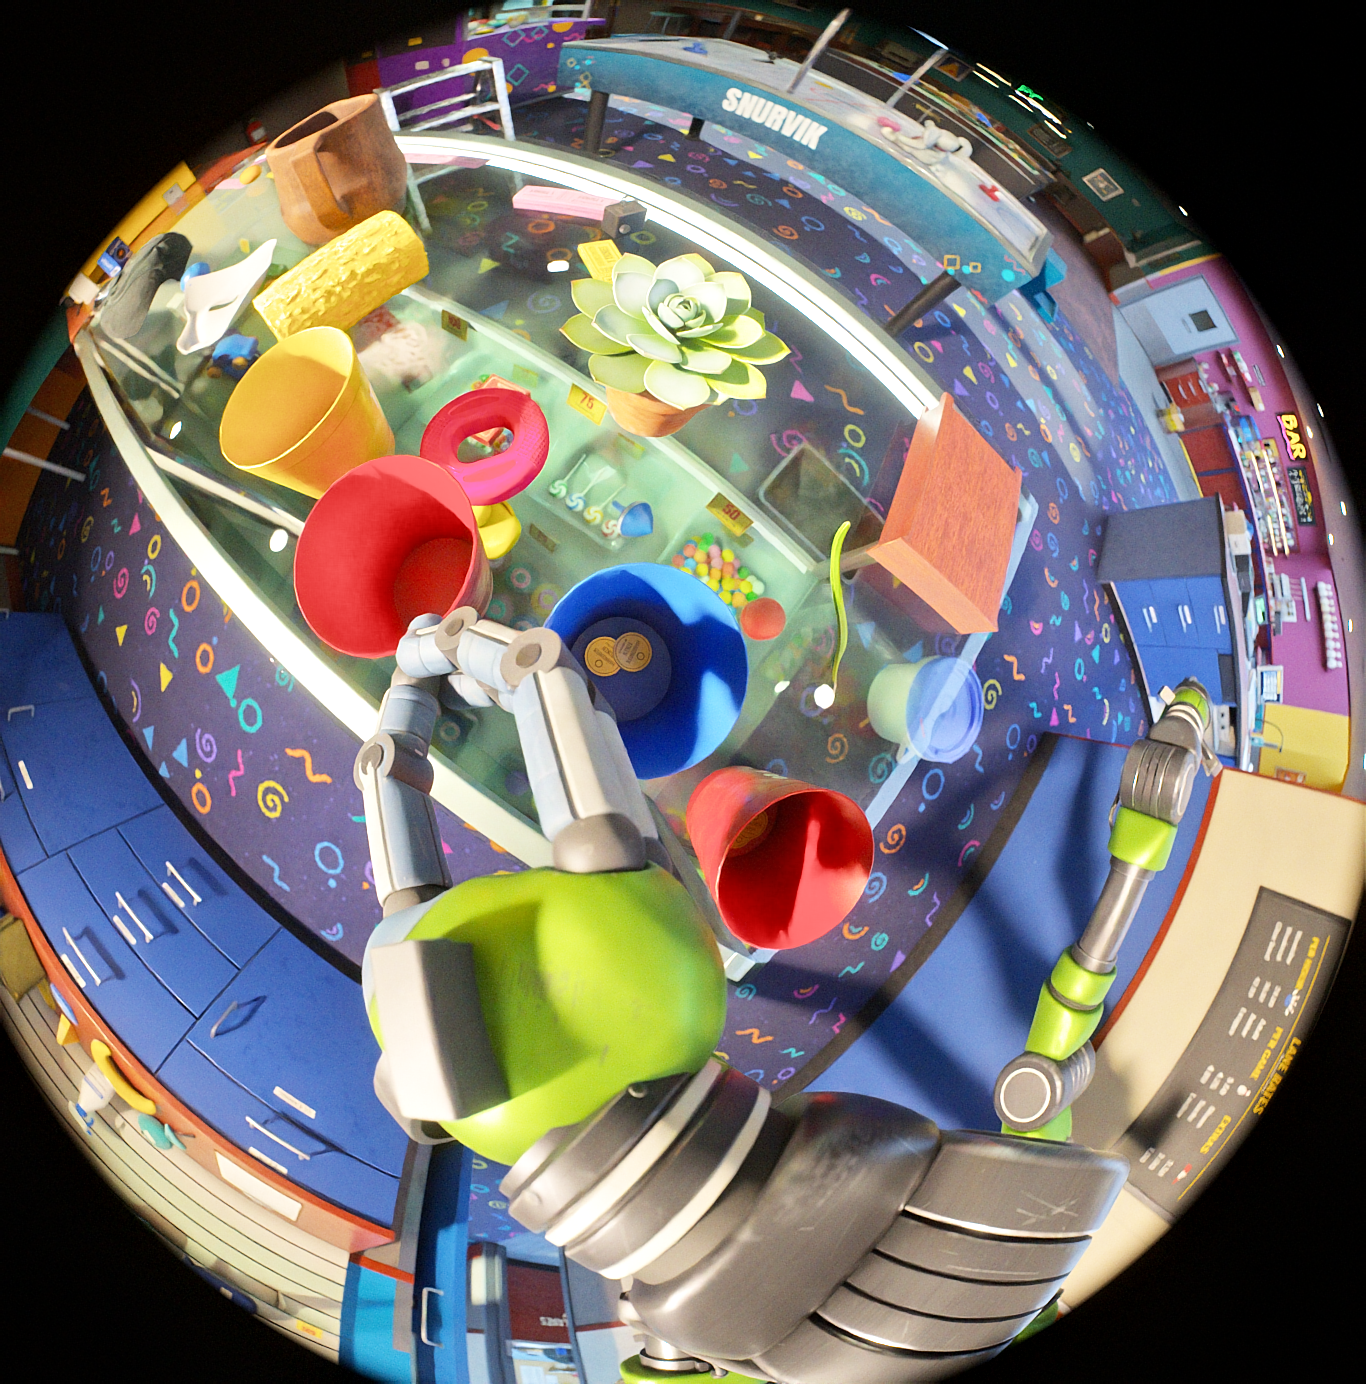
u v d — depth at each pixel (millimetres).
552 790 89
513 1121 53
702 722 223
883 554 304
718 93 368
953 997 1228
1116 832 266
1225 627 888
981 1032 1026
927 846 1486
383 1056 58
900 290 1250
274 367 141
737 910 243
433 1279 405
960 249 606
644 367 199
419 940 59
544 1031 61
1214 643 1009
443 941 63
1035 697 1550
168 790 935
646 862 93
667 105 468
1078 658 1614
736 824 210
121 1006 282
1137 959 676
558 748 93
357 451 193
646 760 213
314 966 959
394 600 256
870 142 387
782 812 312
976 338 1350
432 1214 716
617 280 164
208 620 936
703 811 263
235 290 162
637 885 78
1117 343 1780
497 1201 1352
